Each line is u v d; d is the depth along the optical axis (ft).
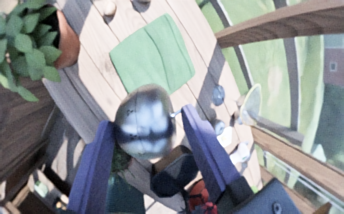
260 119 4.040
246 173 2.139
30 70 0.314
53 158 2.904
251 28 0.796
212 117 1.478
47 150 2.774
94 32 0.901
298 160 1.009
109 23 0.934
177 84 1.198
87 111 1.008
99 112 1.053
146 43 1.038
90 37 0.897
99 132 0.254
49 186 2.255
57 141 2.918
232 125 1.637
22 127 1.171
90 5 0.825
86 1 0.799
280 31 0.560
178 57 1.148
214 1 2.860
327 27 0.226
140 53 1.035
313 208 0.935
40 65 0.334
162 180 1.171
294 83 1.951
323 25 0.246
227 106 1.533
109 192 1.491
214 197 0.165
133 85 1.058
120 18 0.959
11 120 0.795
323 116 50.389
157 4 1.039
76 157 3.262
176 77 1.183
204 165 0.206
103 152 0.226
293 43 1.522
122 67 1.004
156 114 0.259
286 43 1.693
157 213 4.882
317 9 0.243
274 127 3.292
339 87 32.218
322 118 50.496
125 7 0.950
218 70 1.388
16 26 0.177
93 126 1.051
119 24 0.969
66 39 0.551
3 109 0.557
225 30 1.280
